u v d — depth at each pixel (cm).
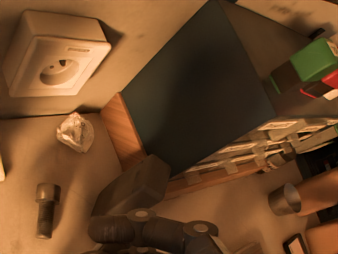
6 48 28.6
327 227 72.0
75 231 42.0
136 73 43.0
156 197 34.2
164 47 37.8
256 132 40.6
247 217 64.6
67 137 41.6
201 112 36.6
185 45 35.5
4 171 38.6
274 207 69.5
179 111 38.9
